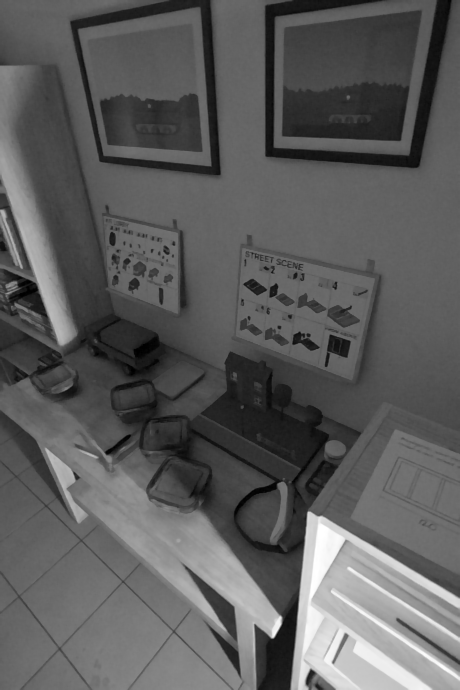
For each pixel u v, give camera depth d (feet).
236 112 3.488
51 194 4.983
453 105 2.535
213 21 3.243
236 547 3.324
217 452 4.169
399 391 3.772
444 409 3.566
